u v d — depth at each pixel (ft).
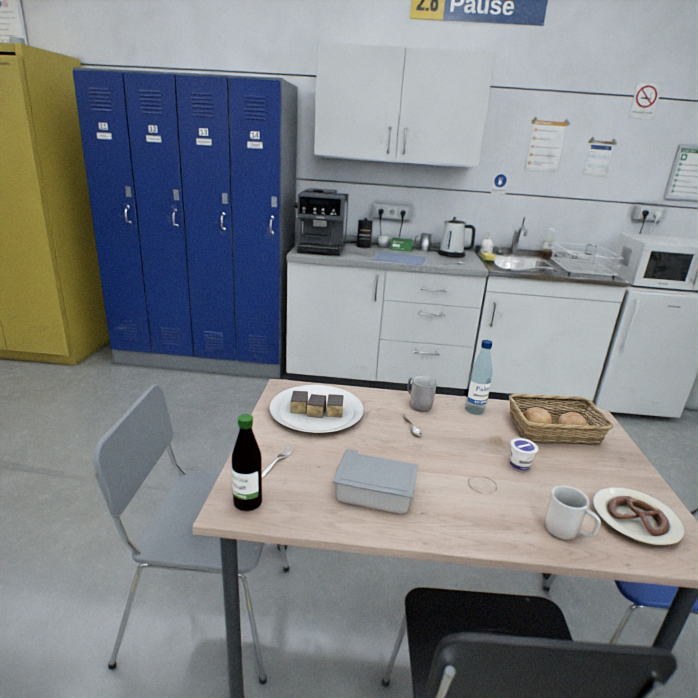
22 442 8.346
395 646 4.573
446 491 4.082
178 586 5.894
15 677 4.782
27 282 10.293
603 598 6.094
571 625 5.715
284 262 10.442
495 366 10.206
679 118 9.886
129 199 9.755
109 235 10.080
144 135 9.255
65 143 10.117
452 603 4.181
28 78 8.912
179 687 4.808
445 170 10.663
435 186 10.809
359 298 9.902
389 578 6.199
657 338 9.644
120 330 10.905
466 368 10.300
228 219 9.746
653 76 9.643
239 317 10.548
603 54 9.574
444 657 2.734
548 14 9.397
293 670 5.039
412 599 4.195
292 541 3.522
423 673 3.602
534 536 3.657
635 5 9.217
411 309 9.900
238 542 4.669
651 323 9.538
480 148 9.477
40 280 10.249
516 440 4.456
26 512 6.849
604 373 10.089
